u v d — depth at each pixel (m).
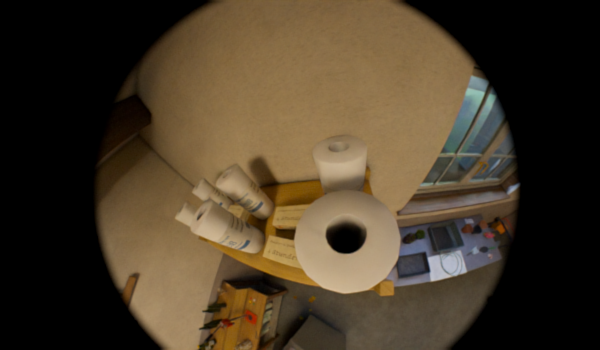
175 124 0.306
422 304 0.661
